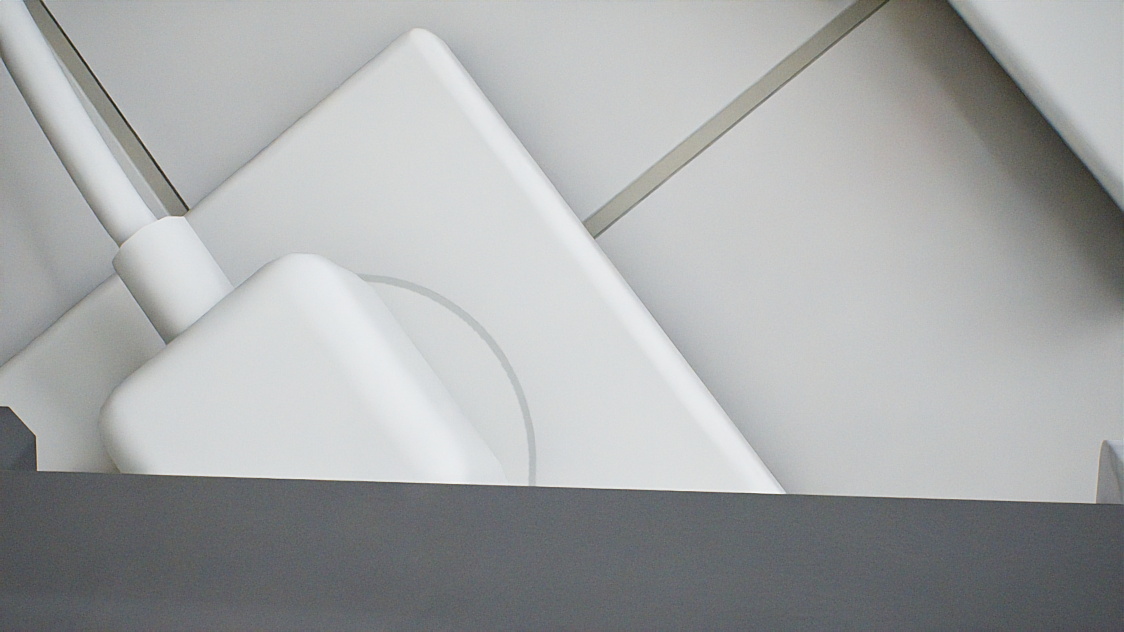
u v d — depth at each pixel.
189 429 0.367
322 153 0.395
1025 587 0.139
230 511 0.145
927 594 0.137
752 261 0.385
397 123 0.392
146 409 0.369
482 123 0.389
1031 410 0.372
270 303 0.367
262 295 0.368
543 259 0.383
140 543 0.141
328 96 0.397
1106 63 0.364
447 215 0.388
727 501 0.148
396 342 0.371
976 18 0.370
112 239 0.412
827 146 0.385
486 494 0.148
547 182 0.388
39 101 0.389
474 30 0.402
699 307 0.386
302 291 0.366
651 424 0.376
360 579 0.138
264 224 0.396
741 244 0.386
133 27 0.417
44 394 0.401
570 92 0.396
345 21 0.407
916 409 0.376
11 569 0.138
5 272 0.416
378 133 0.393
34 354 0.402
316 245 0.393
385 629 0.132
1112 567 0.141
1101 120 0.363
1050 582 0.139
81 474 0.150
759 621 0.134
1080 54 0.365
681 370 0.377
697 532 0.144
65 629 0.131
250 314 0.367
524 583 0.138
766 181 0.386
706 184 0.389
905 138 0.382
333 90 0.406
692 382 0.377
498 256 0.385
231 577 0.137
